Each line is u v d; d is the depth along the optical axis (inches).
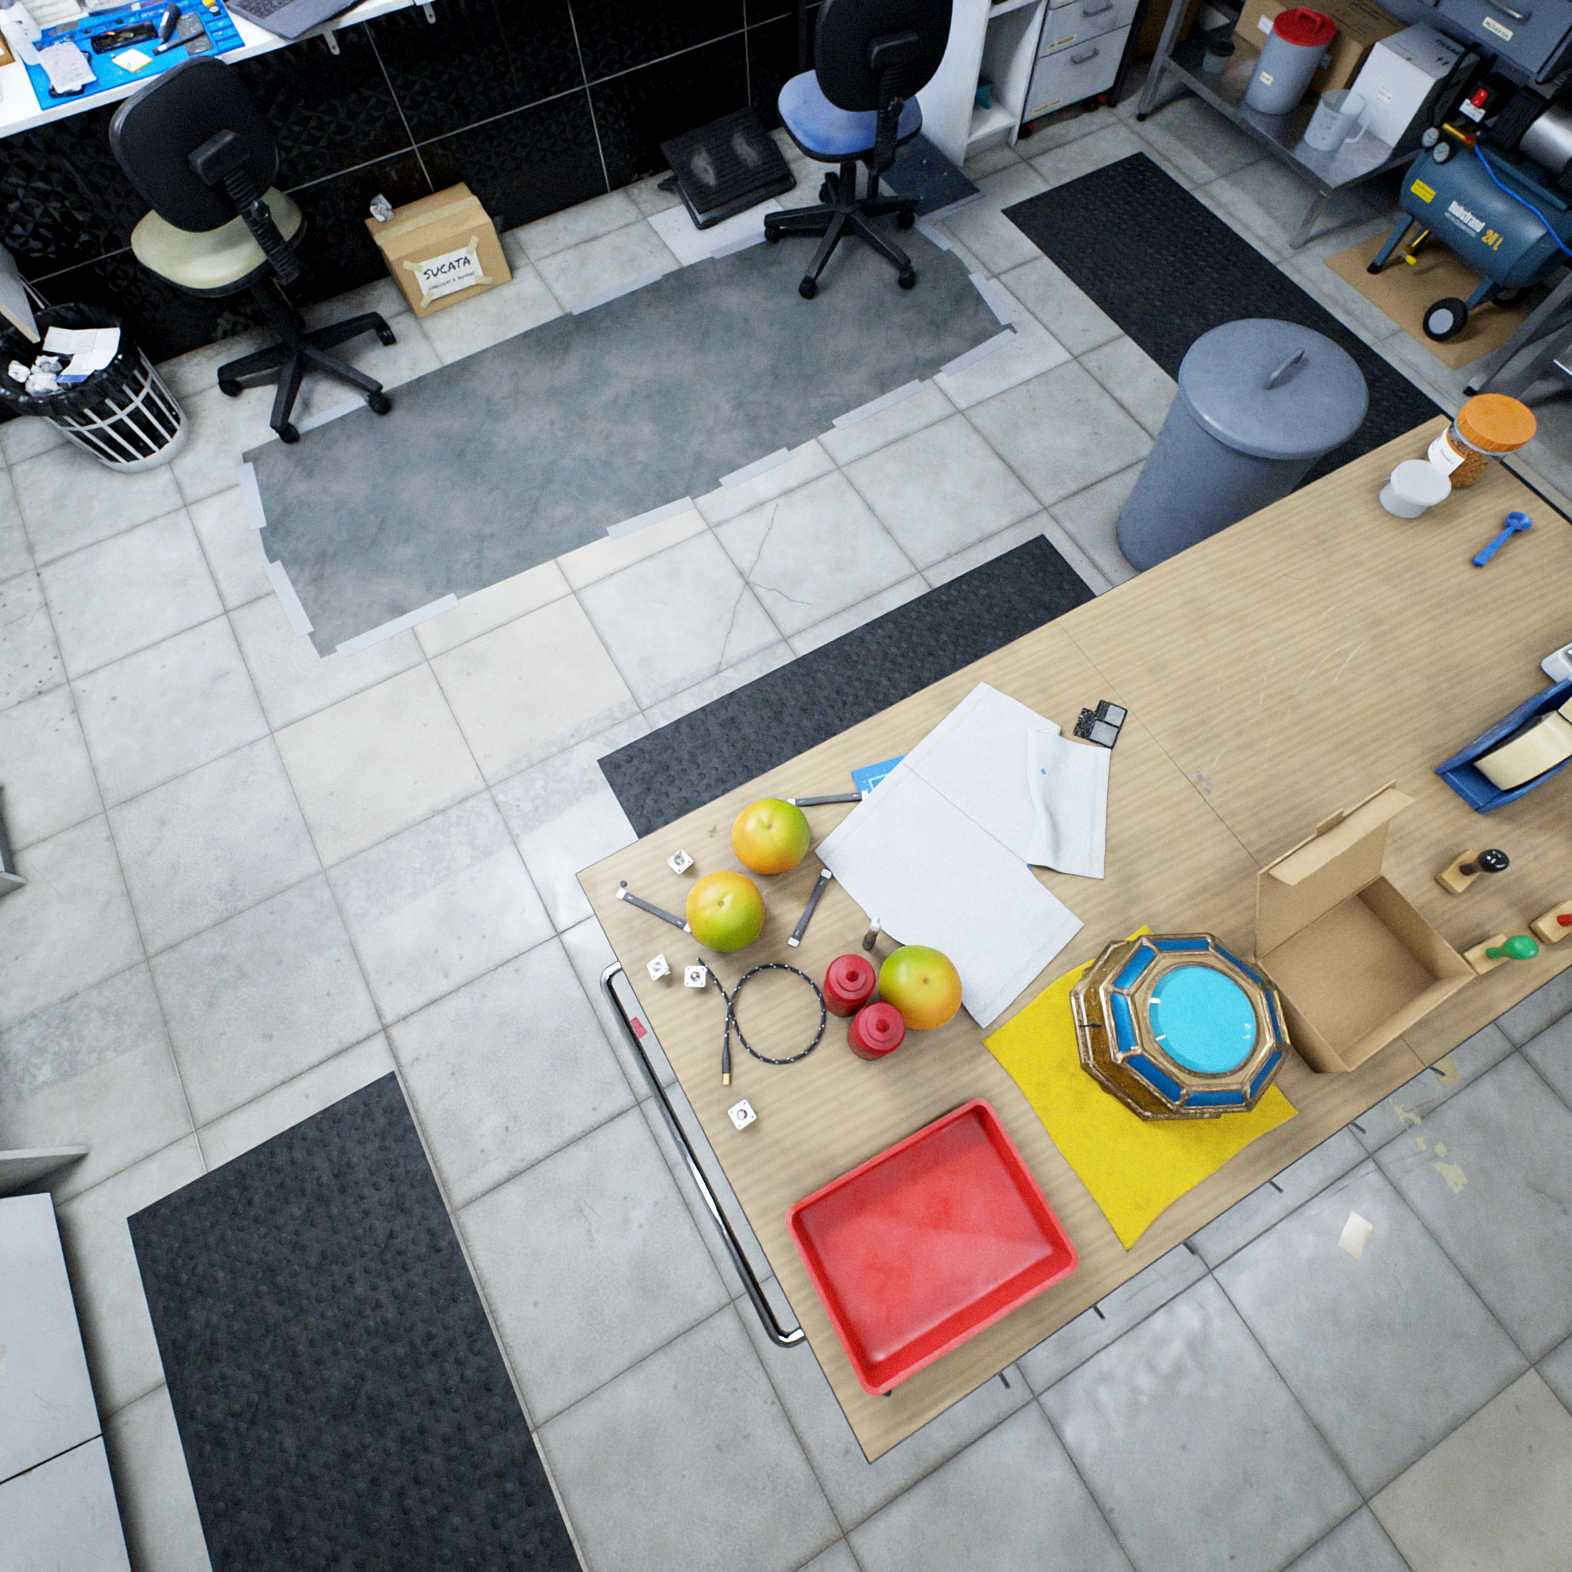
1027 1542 59.98
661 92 108.48
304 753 84.47
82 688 87.75
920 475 96.36
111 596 92.05
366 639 89.33
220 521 95.66
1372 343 102.81
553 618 89.97
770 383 102.04
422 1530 60.75
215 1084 72.69
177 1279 67.01
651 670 87.35
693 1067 38.94
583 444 98.94
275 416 96.54
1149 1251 35.81
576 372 103.29
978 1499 60.96
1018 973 40.21
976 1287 35.32
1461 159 93.72
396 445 99.40
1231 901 41.42
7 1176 66.19
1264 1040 34.77
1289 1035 38.53
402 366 104.23
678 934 41.29
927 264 109.35
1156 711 45.40
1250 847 42.44
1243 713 45.27
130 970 76.55
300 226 86.01
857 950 40.84
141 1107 72.08
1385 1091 38.03
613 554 92.97
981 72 116.25
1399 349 102.34
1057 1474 61.42
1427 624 47.14
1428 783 43.57
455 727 85.26
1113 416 99.16
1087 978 39.36
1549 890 41.35
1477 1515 60.10
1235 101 107.90
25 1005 75.52
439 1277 66.76
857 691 85.85
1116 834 42.83
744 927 38.08
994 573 90.97
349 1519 61.04
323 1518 61.09
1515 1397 62.67
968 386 101.33
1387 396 99.40
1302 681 45.93
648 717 85.30
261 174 78.47
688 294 108.05
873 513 94.48
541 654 88.31
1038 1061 38.73
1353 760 44.13
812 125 92.48
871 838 42.80
